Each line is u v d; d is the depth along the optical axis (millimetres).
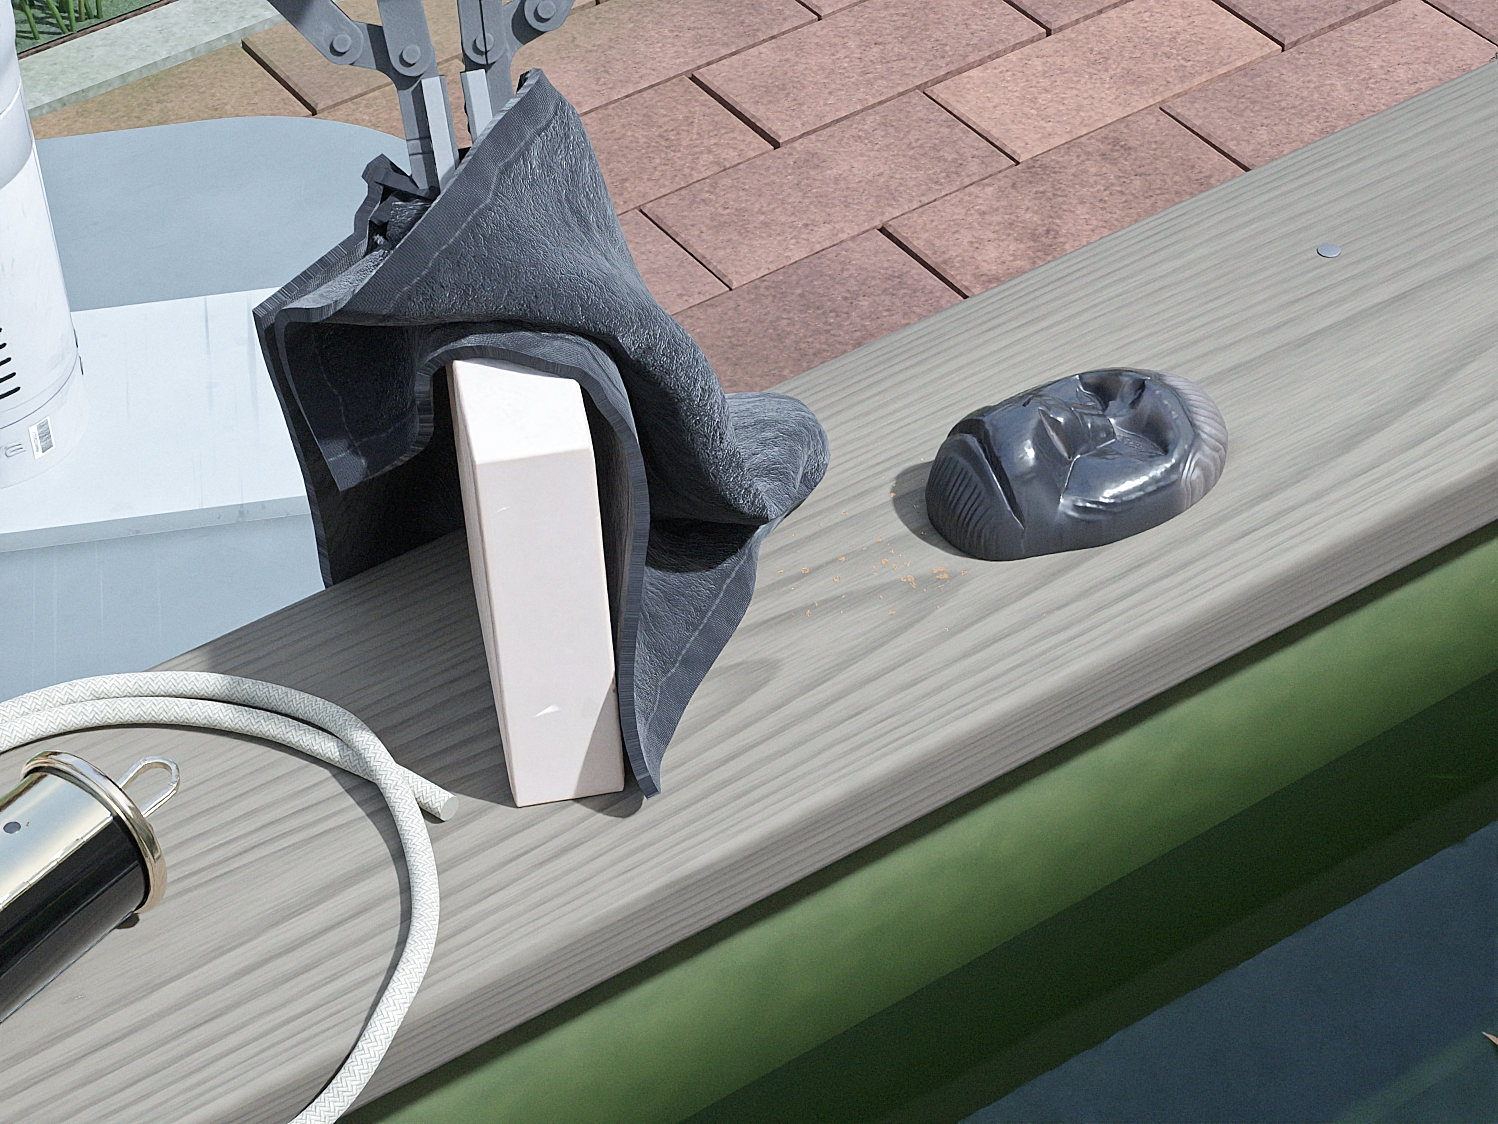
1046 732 1087
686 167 2266
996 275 2168
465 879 1030
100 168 1764
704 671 1083
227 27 2411
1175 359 1192
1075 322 1209
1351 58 2323
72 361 1572
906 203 2227
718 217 2225
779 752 1062
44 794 993
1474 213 1244
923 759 1062
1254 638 1122
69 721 1077
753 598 1114
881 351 1202
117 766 1071
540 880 1028
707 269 2193
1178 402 1137
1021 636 1095
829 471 1157
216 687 1085
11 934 968
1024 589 1111
